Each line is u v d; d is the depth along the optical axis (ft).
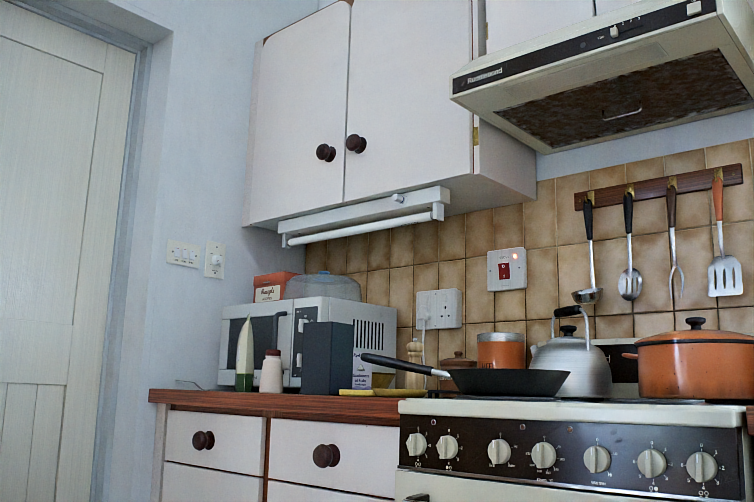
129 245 6.888
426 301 6.657
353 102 6.499
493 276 6.236
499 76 4.766
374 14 6.515
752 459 3.086
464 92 4.964
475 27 5.711
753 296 4.801
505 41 5.399
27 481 6.066
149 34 7.159
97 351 6.695
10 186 6.258
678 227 5.253
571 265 5.818
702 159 5.212
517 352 5.598
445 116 5.691
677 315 5.145
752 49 4.346
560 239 5.930
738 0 4.191
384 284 7.236
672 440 3.095
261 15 8.076
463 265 6.585
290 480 5.032
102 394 6.628
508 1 5.446
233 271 7.334
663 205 5.363
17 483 5.990
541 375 3.911
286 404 5.058
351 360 5.202
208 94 7.346
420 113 5.888
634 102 5.027
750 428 2.967
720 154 5.126
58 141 6.664
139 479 6.222
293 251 8.038
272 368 5.434
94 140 6.941
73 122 6.806
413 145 5.879
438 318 6.540
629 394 5.023
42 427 6.225
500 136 5.764
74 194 6.733
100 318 6.761
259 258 7.631
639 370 4.339
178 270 6.811
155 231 6.661
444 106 5.717
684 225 5.224
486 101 5.072
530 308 6.015
